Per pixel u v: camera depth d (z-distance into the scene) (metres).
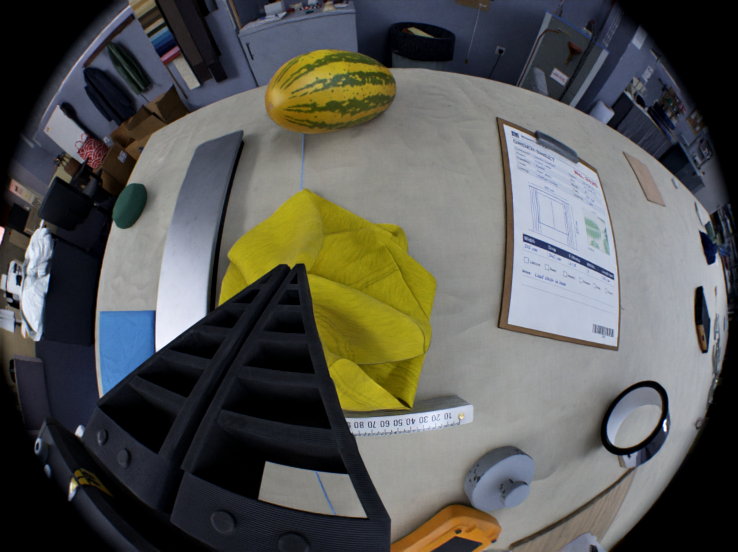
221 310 0.067
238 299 0.074
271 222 0.221
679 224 0.226
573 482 0.133
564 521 0.103
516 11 0.631
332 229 0.228
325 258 0.203
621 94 0.671
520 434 0.169
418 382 0.192
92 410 0.827
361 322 0.126
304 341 0.055
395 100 0.286
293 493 0.162
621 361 0.173
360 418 0.155
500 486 0.132
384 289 0.199
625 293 0.198
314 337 0.056
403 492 0.161
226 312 0.069
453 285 0.213
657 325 0.175
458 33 0.999
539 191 0.232
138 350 0.199
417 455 0.172
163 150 0.298
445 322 0.205
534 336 0.195
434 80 0.305
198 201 0.229
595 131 0.290
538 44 0.664
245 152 0.270
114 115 0.887
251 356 0.052
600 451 0.139
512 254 0.213
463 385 0.189
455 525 0.113
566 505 0.120
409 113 0.276
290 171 0.254
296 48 0.892
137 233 0.249
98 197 1.296
